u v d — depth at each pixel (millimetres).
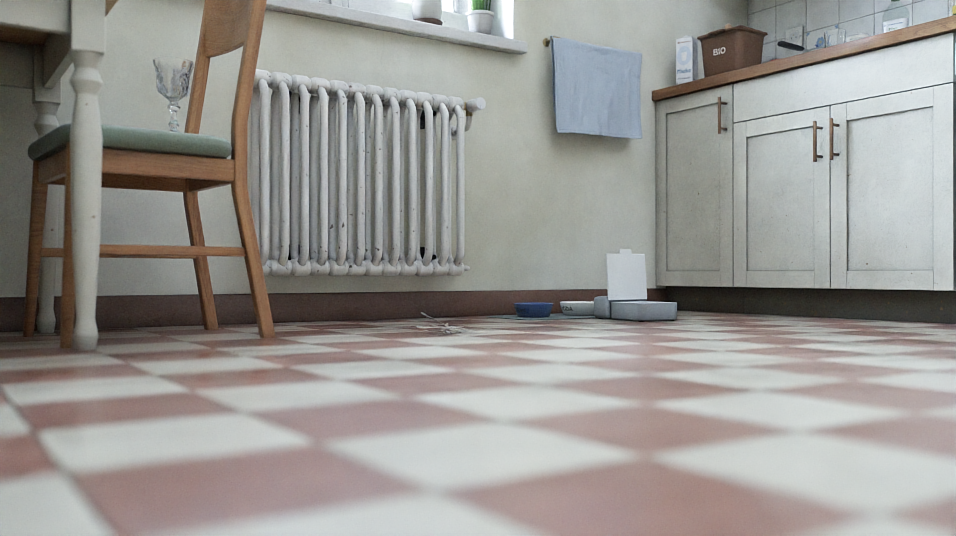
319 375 1247
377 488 591
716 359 1480
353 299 2708
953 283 2482
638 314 2633
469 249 2971
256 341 1872
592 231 3289
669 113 3423
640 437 774
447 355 1547
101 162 1673
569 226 3225
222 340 1897
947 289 2496
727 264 3165
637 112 3323
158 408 943
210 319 2250
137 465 662
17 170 2196
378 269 2627
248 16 1976
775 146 3001
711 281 3229
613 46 3356
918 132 2577
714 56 3312
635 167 3419
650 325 2449
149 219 2375
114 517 522
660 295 3477
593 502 555
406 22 2784
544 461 674
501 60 3052
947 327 2377
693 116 3317
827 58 2805
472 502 554
